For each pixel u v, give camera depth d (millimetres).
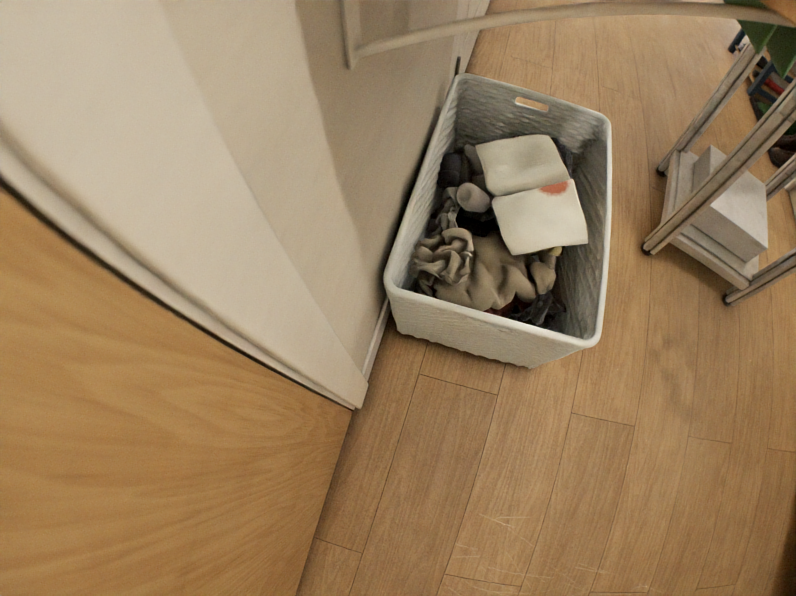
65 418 105
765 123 504
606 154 759
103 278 118
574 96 1259
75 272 103
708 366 917
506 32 1389
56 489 97
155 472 170
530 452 849
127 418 144
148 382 158
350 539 773
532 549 763
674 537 749
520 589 726
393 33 363
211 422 230
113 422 134
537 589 724
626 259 1029
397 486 821
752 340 942
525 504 805
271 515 409
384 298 873
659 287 1001
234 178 167
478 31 1342
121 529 139
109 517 130
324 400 553
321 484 705
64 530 99
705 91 1358
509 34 1385
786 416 847
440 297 770
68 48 61
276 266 243
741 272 861
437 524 790
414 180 819
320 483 691
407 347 936
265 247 221
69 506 104
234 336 238
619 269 1017
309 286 361
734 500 769
